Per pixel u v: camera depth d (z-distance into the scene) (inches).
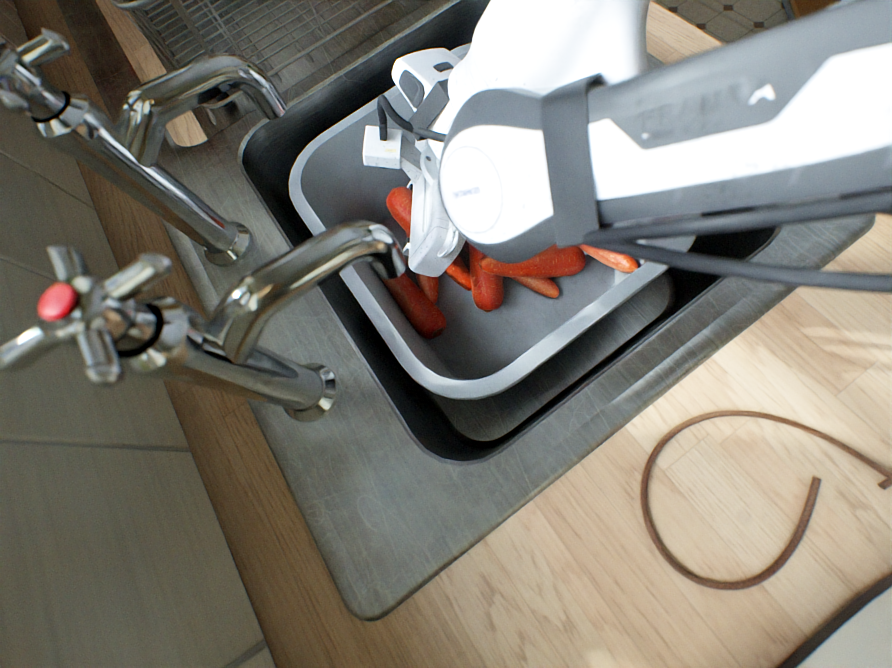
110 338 5.65
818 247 11.68
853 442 10.01
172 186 11.58
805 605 9.06
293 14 19.48
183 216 12.24
